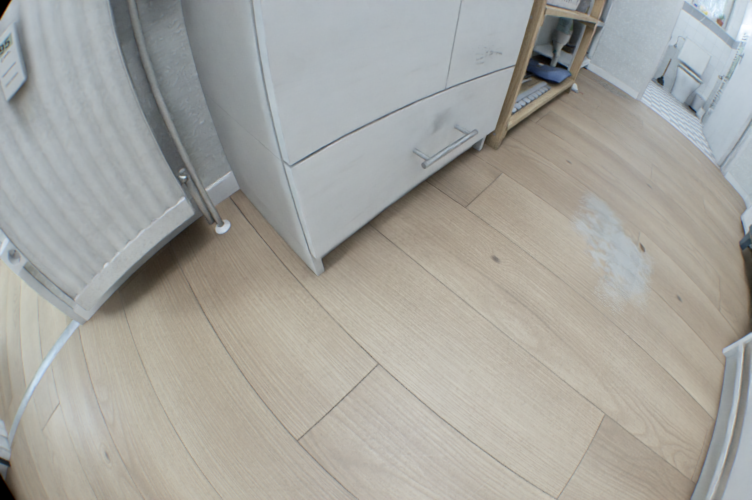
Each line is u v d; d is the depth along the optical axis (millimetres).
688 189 932
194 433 339
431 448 388
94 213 261
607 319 537
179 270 507
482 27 389
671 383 445
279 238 580
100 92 185
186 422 346
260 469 332
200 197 519
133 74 277
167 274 497
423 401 432
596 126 1054
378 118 375
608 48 1440
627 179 853
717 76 1685
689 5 1380
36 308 329
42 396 210
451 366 469
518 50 538
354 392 430
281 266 544
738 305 584
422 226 631
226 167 587
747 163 993
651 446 366
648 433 384
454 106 498
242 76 250
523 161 807
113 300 434
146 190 336
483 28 393
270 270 536
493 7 368
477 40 406
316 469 349
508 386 453
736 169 1103
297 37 203
